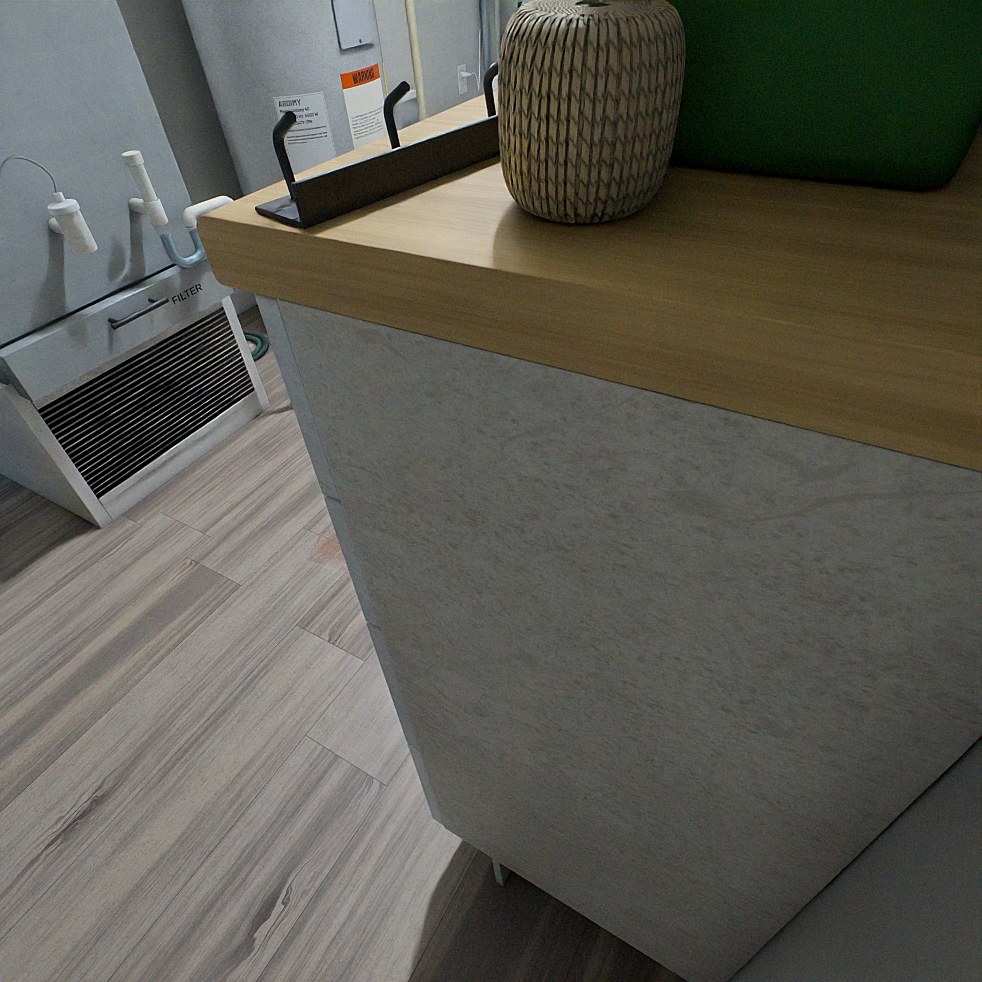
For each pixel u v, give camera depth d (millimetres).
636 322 225
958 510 209
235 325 1631
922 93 250
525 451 299
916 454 204
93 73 1170
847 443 214
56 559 1416
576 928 843
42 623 1283
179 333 1772
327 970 826
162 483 1586
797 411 215
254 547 1405
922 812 302
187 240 1432
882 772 312
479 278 249
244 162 1805
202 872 922
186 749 1064
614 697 401
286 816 973
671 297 215
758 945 537
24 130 1105
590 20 218
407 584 450
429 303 270
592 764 480
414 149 312
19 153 1109
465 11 2859
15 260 1153
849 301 206
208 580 1341
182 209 1400
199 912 884
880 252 232
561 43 221
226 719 1100
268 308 335
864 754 311
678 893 557
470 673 491
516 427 292
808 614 272
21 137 1105
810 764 339
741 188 291
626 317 226
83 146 1192
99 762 1056
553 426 280
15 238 1143
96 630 1261
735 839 437
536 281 236
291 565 1358
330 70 1643
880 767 311
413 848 928
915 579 234
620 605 337
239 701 1124
